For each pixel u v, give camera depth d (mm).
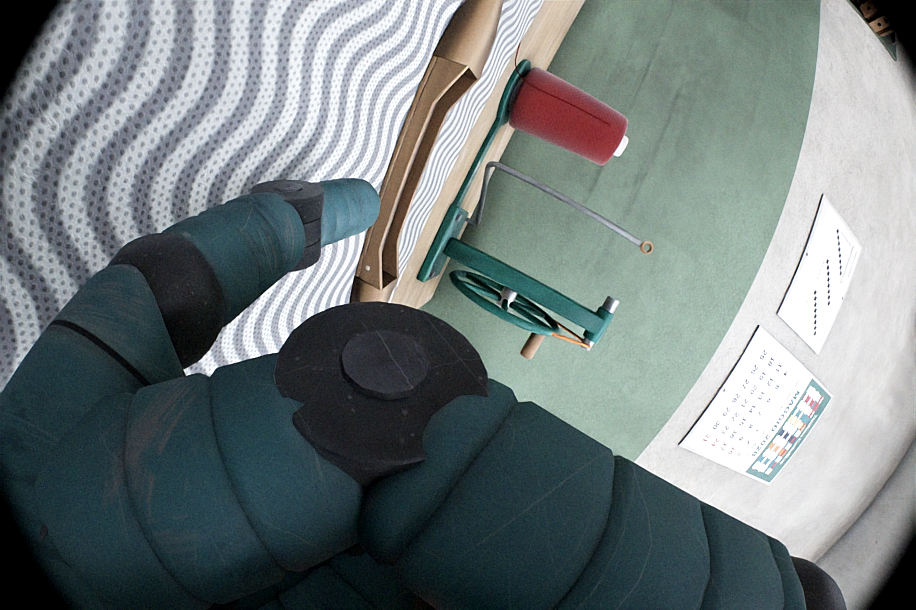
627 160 450
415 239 278
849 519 473
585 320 365
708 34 353
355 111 105
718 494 546
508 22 179
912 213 270
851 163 324
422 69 128
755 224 423
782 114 355
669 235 464
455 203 344
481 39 121
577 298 514
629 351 517
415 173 178
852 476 450
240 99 57
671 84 401
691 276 470
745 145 395
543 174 480
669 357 506
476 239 521
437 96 135
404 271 302
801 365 445
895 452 383
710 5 330
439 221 332
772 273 433
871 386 399
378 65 99
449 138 220
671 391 518
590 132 283
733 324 470
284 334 139
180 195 55
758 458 504
